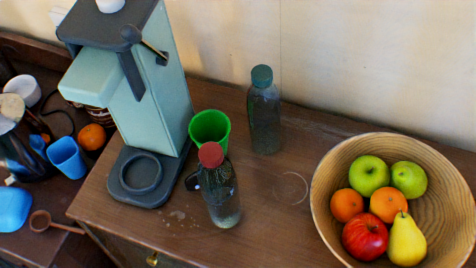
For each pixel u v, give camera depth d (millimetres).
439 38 802
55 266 1070
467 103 896
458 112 925
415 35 816
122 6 723
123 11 717
